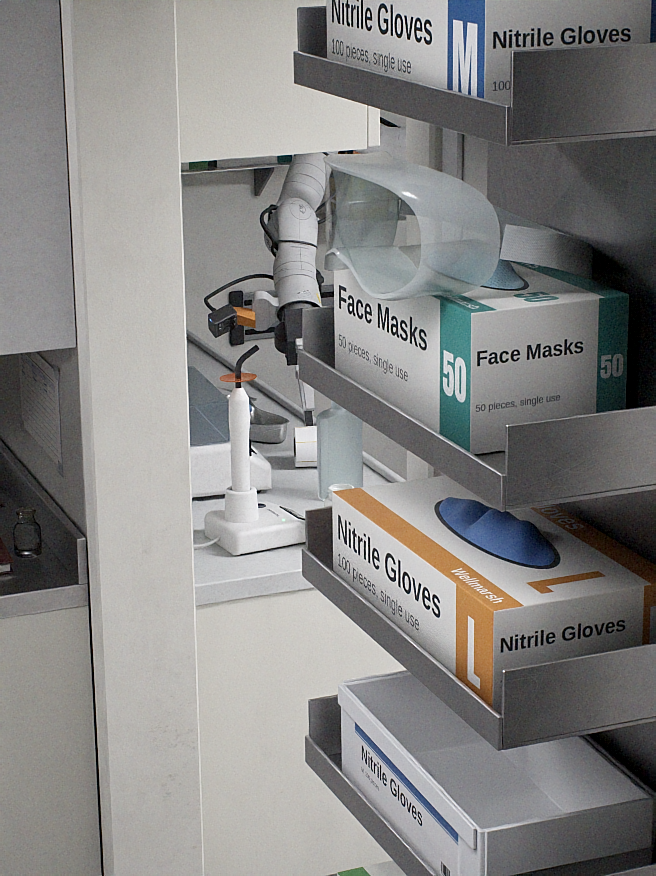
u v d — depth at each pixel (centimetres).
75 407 251.3
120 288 237.1
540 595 114.7
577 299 116.5
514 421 116.7
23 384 276.2
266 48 246.6
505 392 115.9
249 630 267.0
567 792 132.3
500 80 105.2
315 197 333.4
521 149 130.2
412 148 144.0
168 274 238.9
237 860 275.7
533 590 115.5
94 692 259.9
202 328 490.5
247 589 264.8
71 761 257.8
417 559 121.5
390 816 131.5
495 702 114.2
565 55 101.7
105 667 249.4
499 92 105.3
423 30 111.5
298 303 319.9
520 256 115.2
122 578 247.1
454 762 140.3
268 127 249.4
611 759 126.5
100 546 244.9
